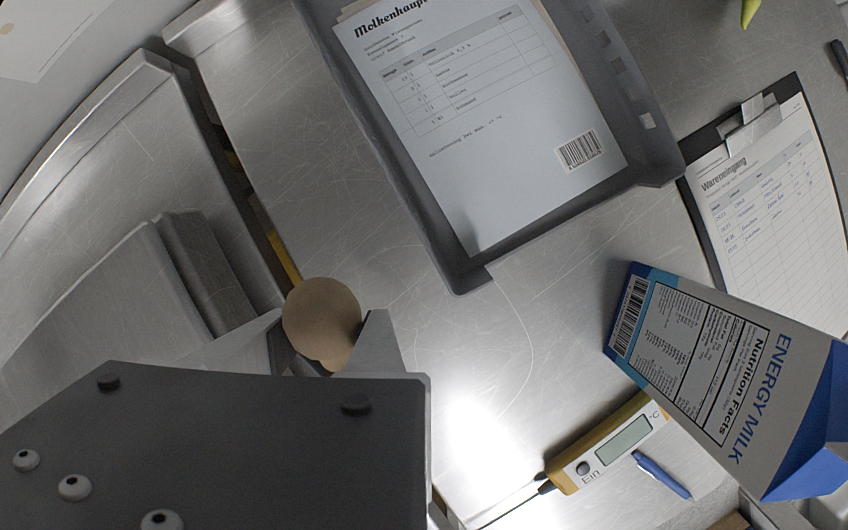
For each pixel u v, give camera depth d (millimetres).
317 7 310
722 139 327
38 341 255
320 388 85
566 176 332
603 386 369
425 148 328
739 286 353
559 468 360
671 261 352
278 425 70
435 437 374
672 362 256
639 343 306
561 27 315
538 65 318
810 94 324
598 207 332
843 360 126
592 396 371
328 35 315
